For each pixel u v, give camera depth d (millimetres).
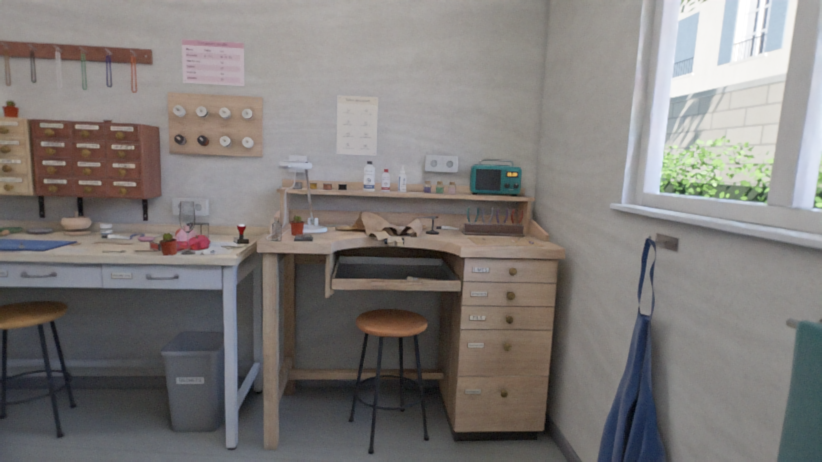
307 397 2540
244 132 2403
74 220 2249
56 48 2272
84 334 2500
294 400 2503
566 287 2159
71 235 2268
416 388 2692
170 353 2087
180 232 2141
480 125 2519
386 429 2265
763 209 1154
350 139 2467
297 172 2473
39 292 2449
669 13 1574
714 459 1231
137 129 2192
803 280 995
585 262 1979
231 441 2050
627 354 1648
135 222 2439
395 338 2652
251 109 2390
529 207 2434
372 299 2608
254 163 2447
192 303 2525
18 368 2496
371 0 2380
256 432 2197
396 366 2677
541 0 2452
